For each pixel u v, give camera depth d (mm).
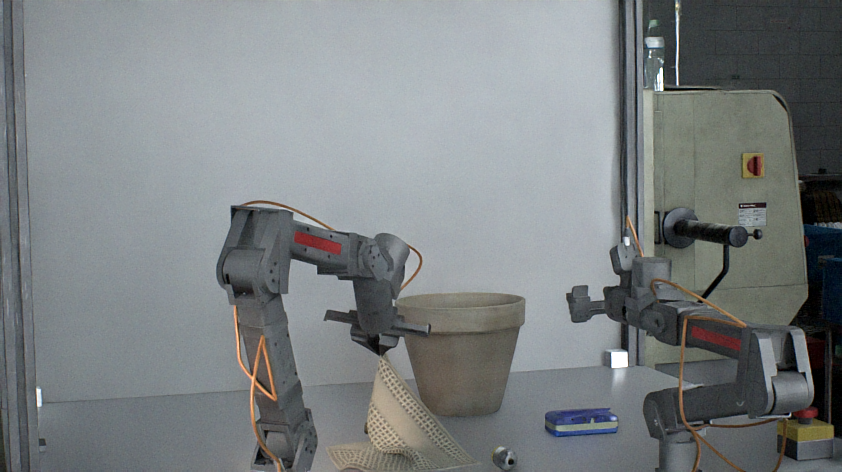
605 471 2421
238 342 2168
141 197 3082
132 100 3062
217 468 2483
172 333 3122
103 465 2511
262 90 3137
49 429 2800
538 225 3333
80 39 3023
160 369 3120
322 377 3220
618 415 2855
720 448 2563
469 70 3261
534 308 3345
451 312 2796
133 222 3082
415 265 3259
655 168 4521
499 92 3284
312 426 2212
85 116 3038
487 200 3295
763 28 12544
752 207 4644
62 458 2563
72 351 3066
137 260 3090
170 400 3073
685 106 4548
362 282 2373
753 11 12503
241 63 3120
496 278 3314
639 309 2385
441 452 2529
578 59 3330
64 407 3010
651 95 3520
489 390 2861
